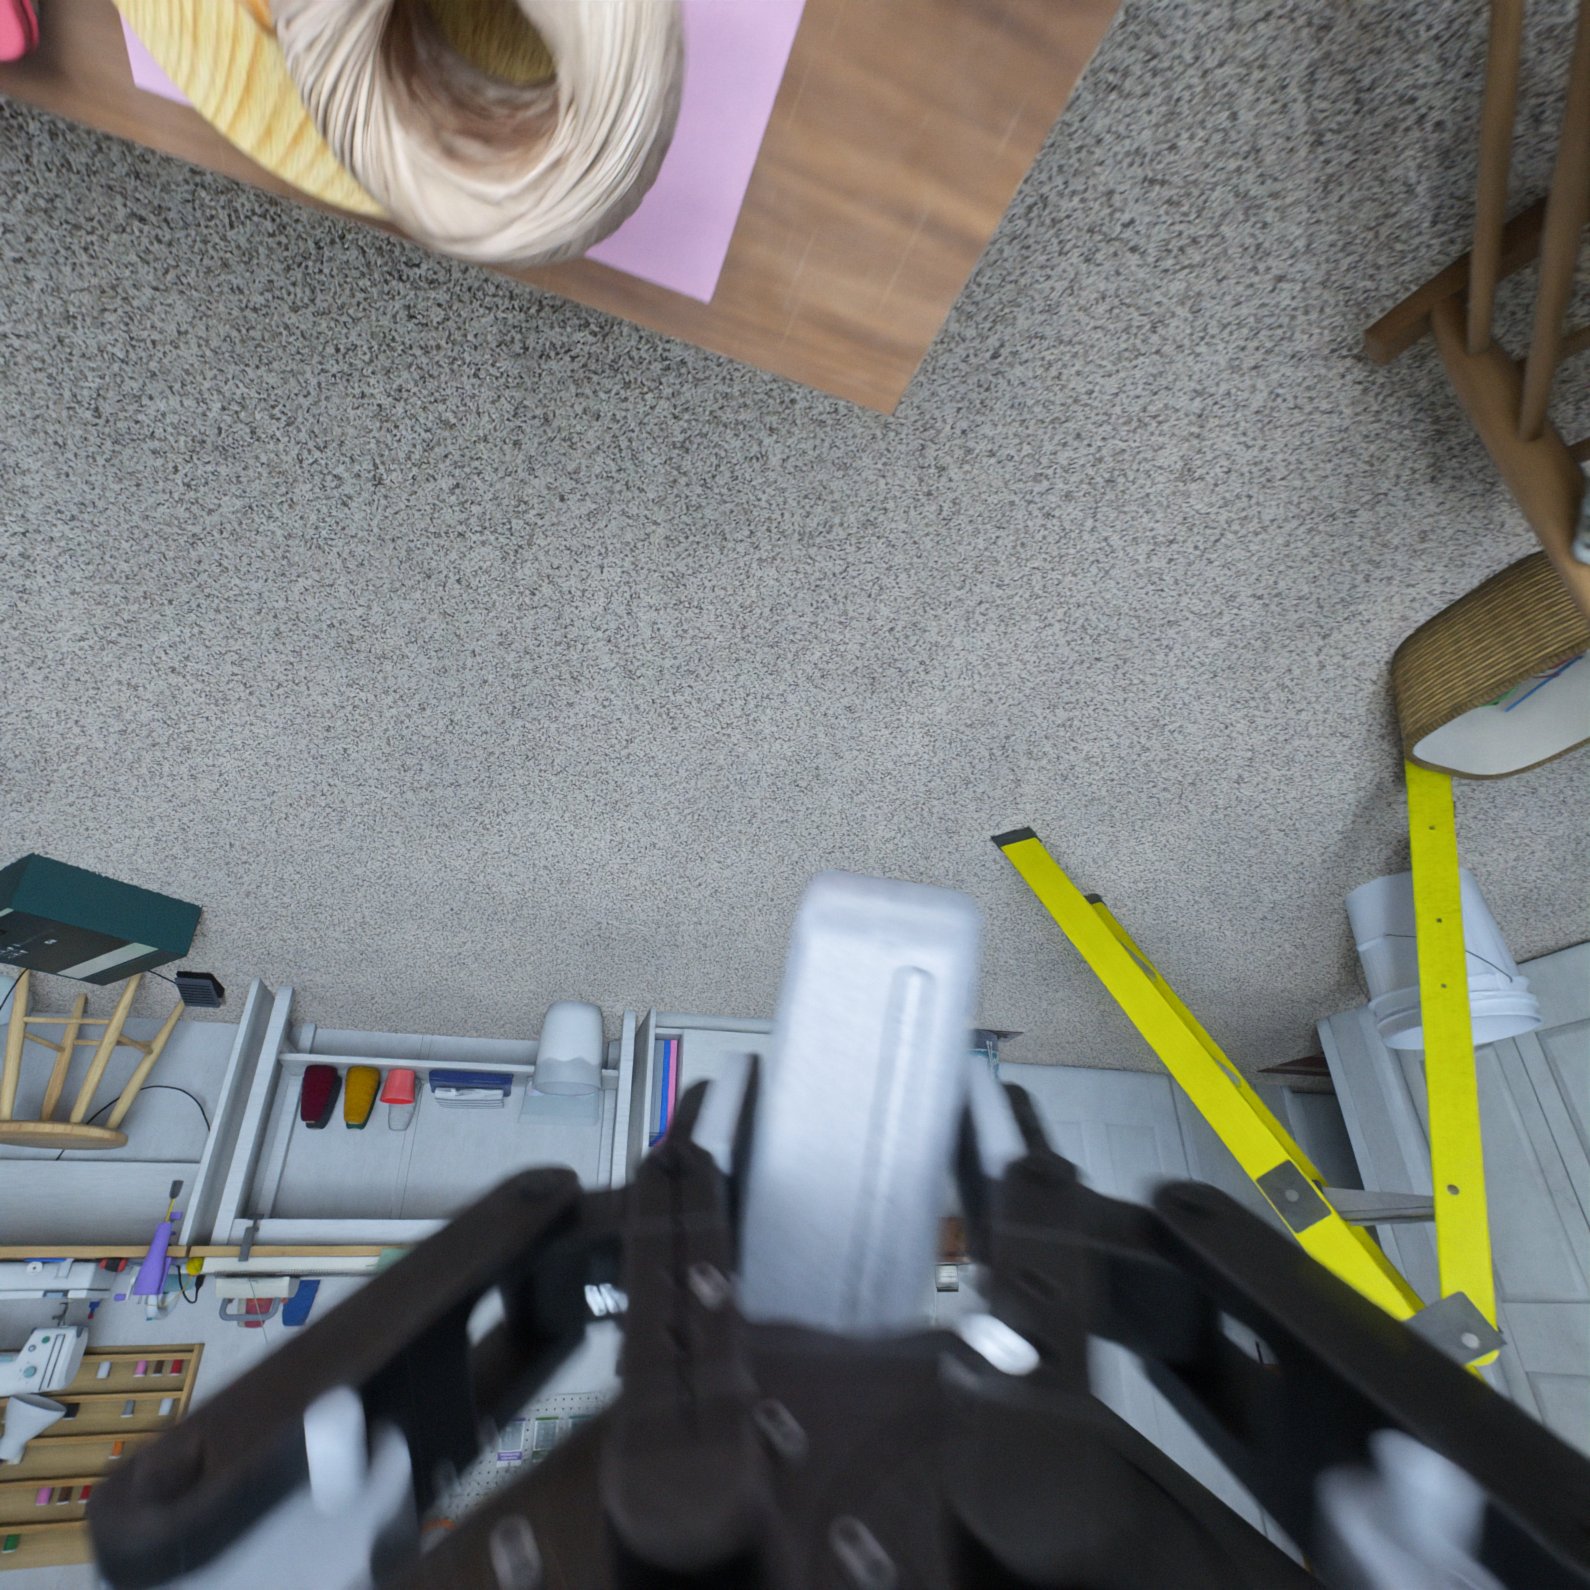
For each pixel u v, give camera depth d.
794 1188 0.138
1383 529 1.105
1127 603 1.225
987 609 1.234
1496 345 0.741
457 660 1.310
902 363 0.342
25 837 1.779
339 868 1.930
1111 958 1.628
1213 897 2.155
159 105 0.265
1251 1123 1.416
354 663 1.309
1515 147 0.737
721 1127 0.137
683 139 0.275
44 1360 2.141
